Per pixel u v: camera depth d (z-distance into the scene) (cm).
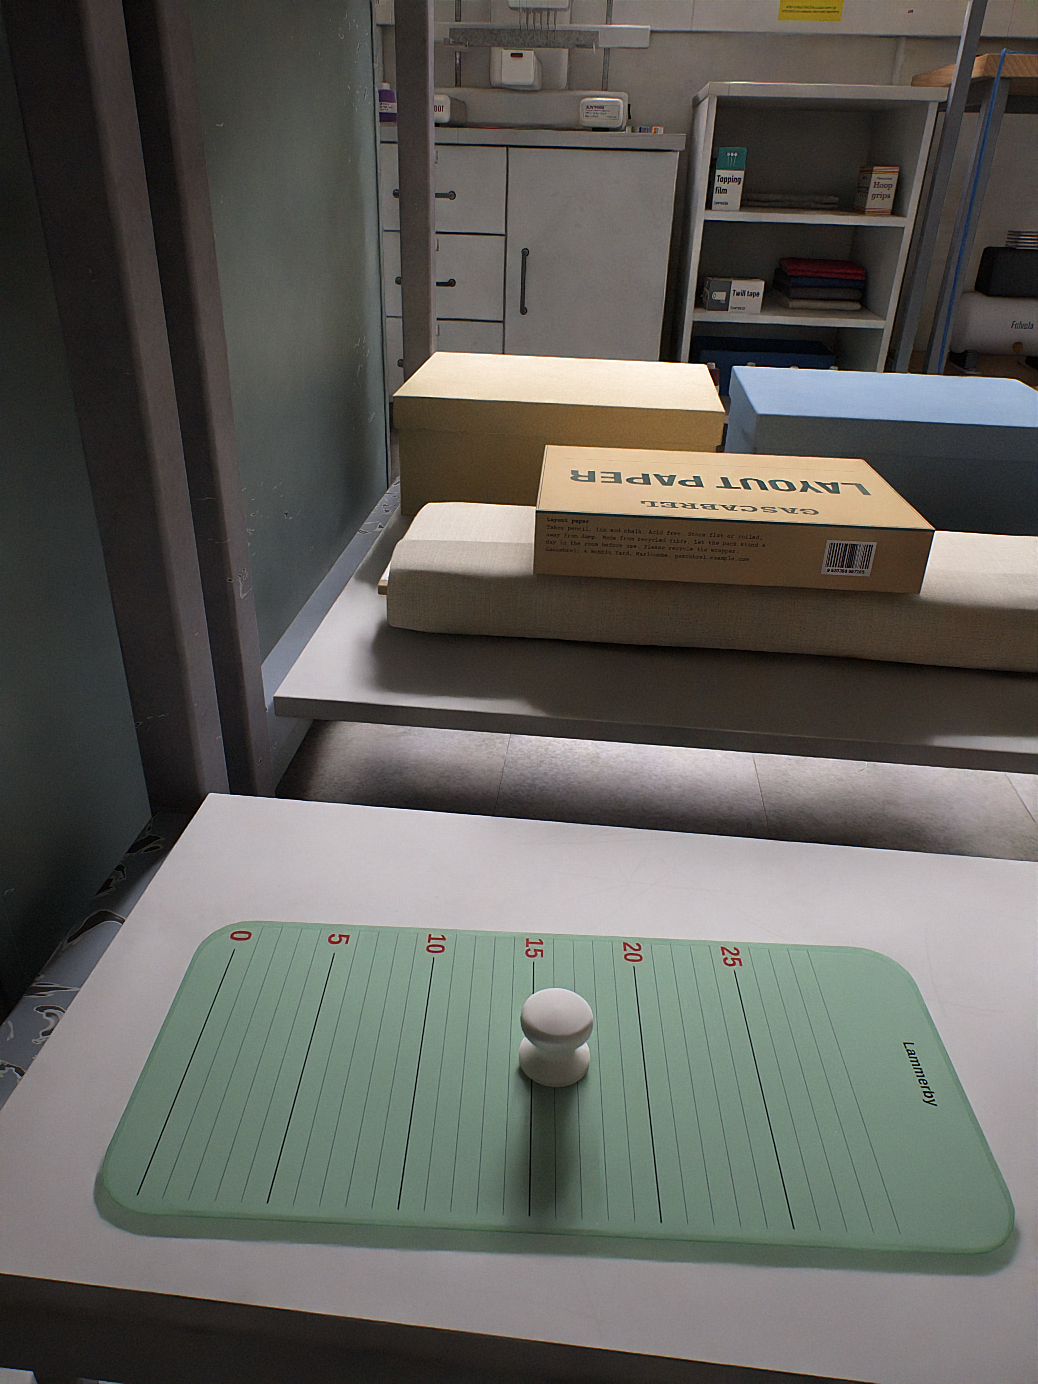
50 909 57.1
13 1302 17.8
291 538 97.0
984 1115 41.8
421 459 105.7
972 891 54.7
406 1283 34.9
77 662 58.1
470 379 110.6
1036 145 262.5
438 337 237.2
